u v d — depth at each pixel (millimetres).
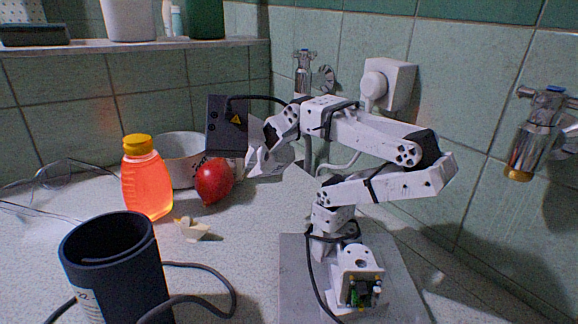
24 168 597
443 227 483
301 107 327
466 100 407
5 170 582
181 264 436
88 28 1974
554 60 323
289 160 397
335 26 573
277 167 402
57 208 545
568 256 354
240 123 344
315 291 358
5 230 492
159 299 319
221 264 446
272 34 757
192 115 744
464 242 459
